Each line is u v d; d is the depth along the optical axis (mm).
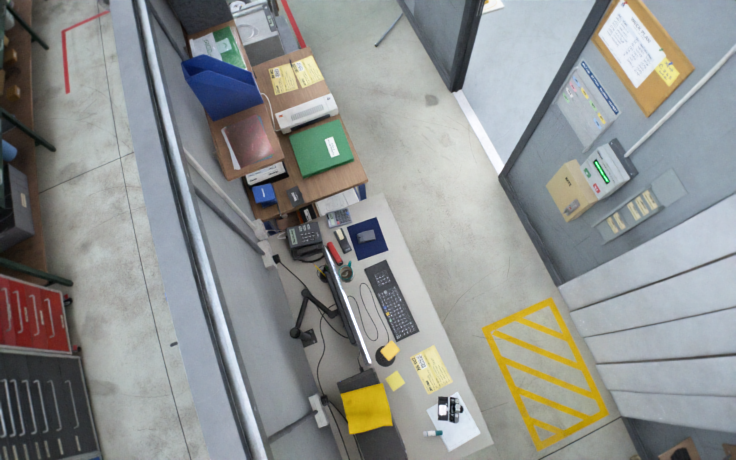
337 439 2114
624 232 2066
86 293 3164
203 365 1009
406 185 3346
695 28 1285
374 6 3946
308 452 1512
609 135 1938
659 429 2341
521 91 3584
